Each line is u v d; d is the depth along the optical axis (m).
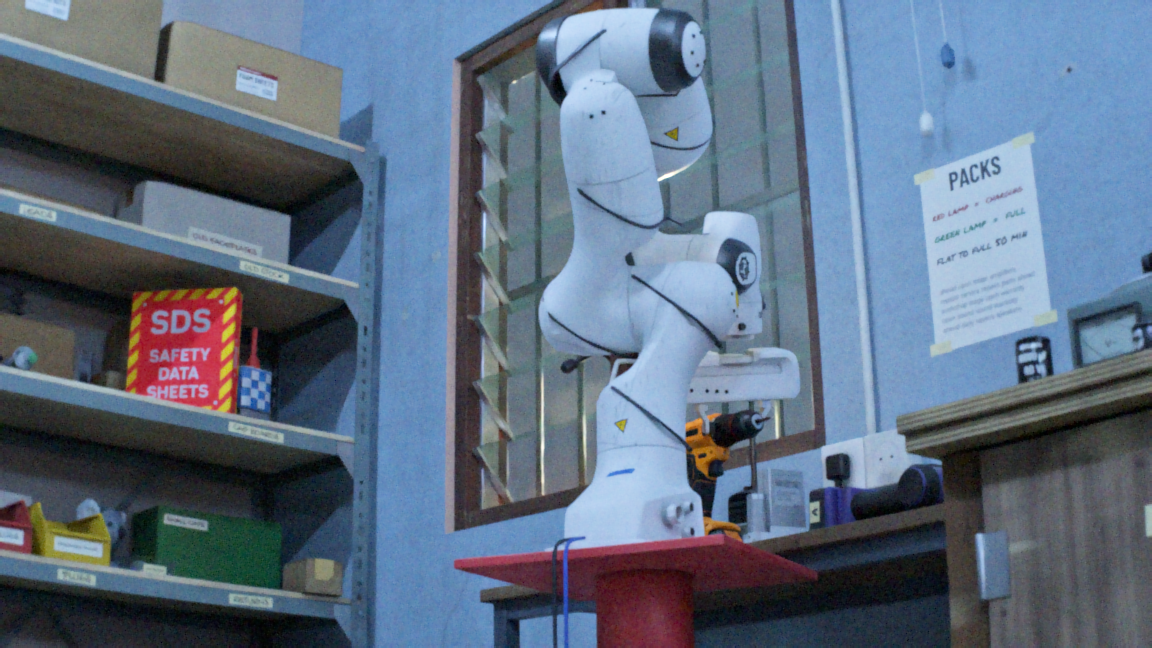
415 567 3.244
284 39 4.131
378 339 3.535
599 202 1.783
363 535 3.342
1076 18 2.228
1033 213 2.228
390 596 3.294
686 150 1.934
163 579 2.969
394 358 3.467
